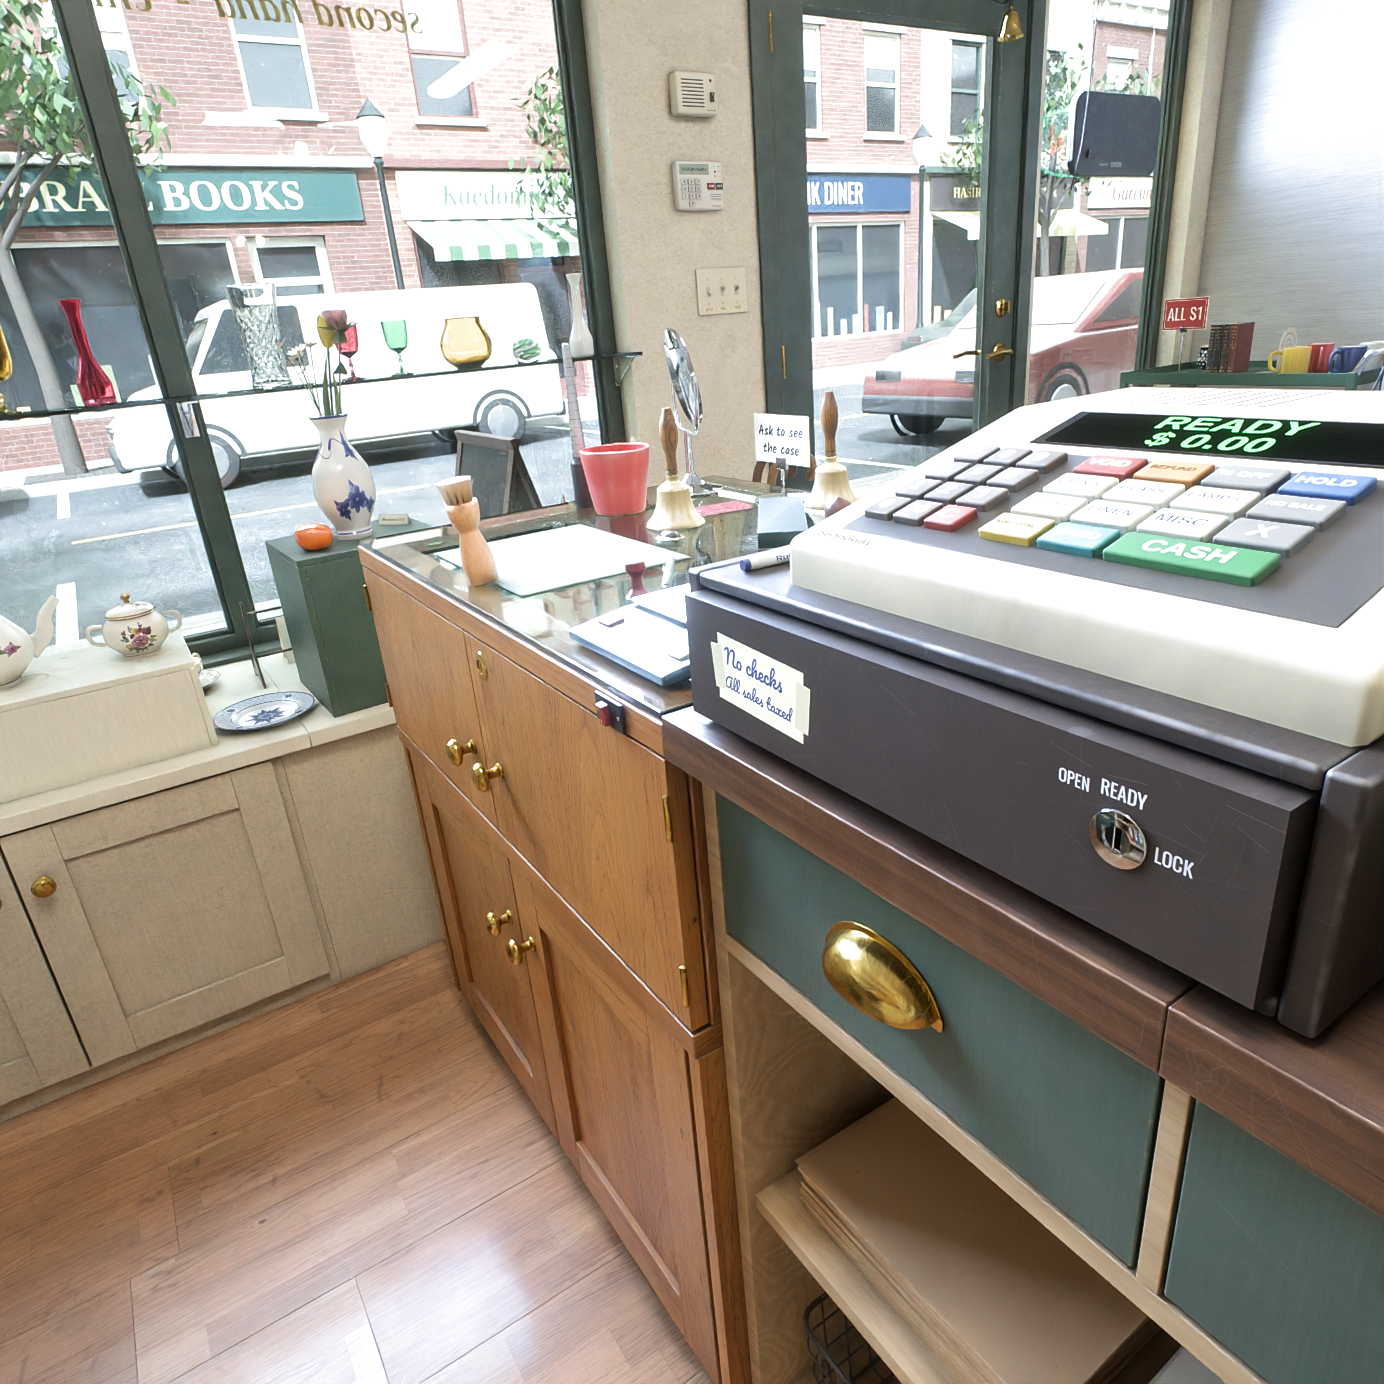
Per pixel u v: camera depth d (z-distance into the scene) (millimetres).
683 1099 862
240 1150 1484
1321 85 3134
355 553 1654
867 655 474
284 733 1661
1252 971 335
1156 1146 429
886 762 477
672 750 673
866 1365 1010
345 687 1708
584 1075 1154
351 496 1695
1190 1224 424
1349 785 302
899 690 454
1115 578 407
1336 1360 379
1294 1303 388
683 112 2256
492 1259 1276
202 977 1691
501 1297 1224
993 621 439
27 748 1478
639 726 710
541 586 1034
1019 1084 497
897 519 526
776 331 2601
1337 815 308
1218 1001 366
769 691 551
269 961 1752
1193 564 388
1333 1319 375
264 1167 1450
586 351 2287
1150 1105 425
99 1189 1435
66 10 1674
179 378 1923
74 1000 1573
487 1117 1508
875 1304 763
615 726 738
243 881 1683
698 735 637
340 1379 1143
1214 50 3309
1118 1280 473
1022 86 2867
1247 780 328
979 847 436
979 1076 524
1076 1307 694
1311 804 316
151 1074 1658
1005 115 2861
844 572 521
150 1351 1194
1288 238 3336
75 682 1517
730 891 721
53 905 1515
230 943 1702
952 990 523
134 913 1595
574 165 2268
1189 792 337
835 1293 779
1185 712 356
